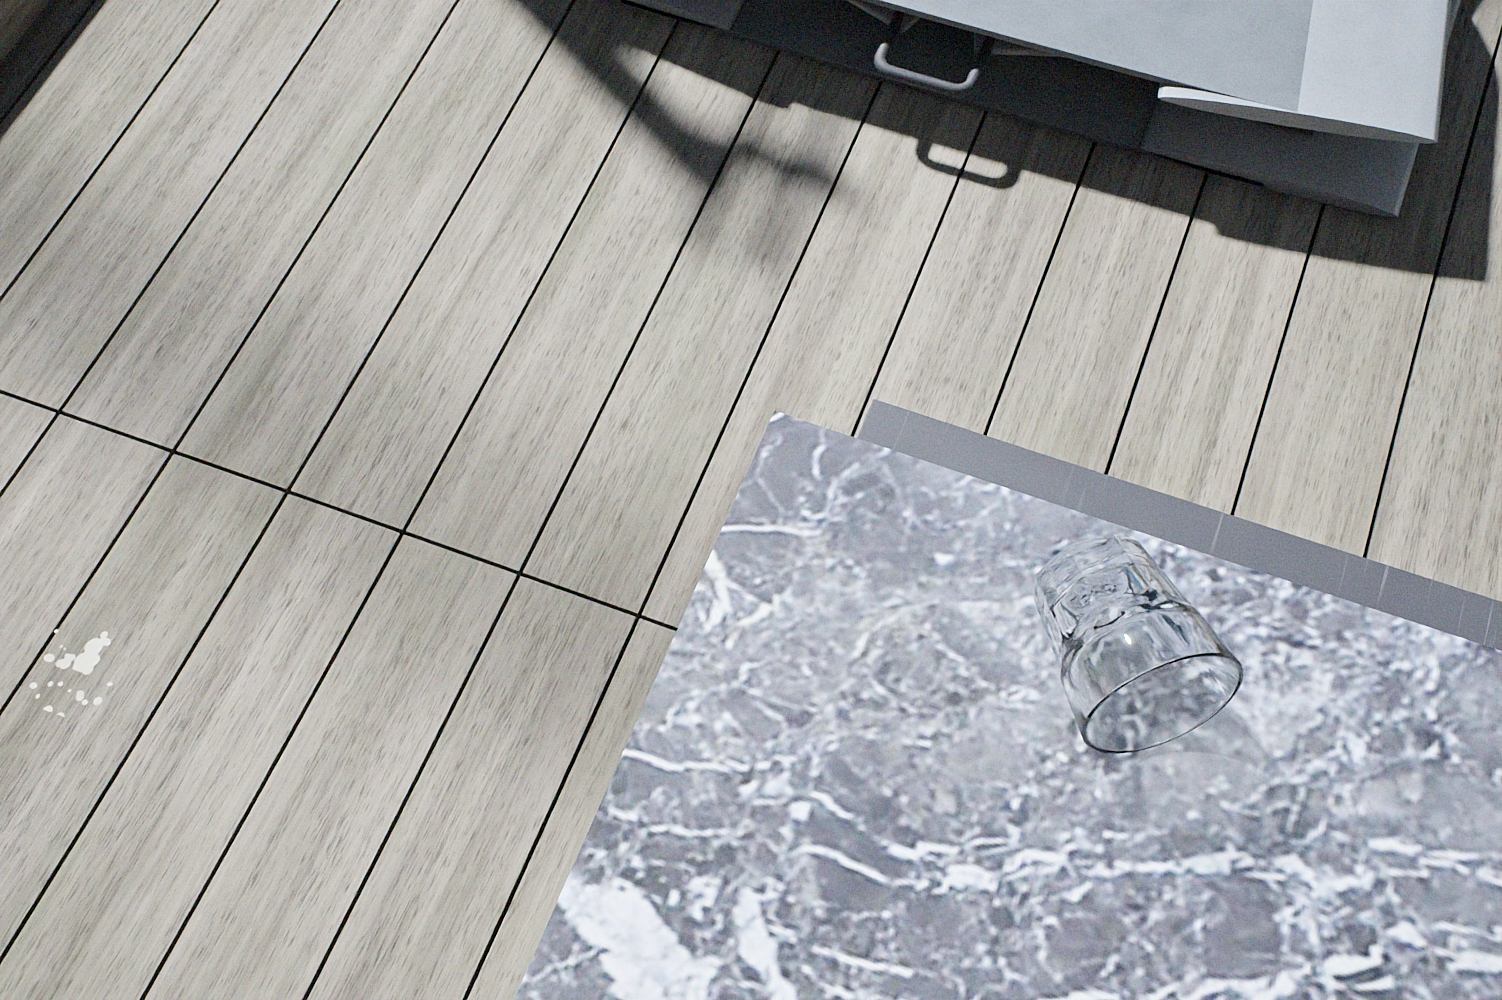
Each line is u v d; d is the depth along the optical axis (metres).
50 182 2.151
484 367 2.028
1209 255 2.116
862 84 2.246
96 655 1.845
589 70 2.254
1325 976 0.825
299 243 2.112
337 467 1.959
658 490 1.949
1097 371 2.033
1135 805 0.863
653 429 1.988
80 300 2.067
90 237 2.112
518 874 1.733
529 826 1.756
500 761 1.790
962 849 0.851
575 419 1.994
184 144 2.184
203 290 2.076
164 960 1.699
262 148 2.183
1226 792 0.867
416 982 1.682
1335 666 0.901
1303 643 0.907
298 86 2.233
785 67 2.259
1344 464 1.974
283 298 2.072
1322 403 2.013
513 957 1.693
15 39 2.253
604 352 2.040
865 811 0.859
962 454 0.964
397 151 2.184
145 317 2.056
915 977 0.821
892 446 0.966
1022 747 0.877
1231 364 2.039
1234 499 1.993
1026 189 2.164
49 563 1.898
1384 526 1.935
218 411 1.994
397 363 2.029
